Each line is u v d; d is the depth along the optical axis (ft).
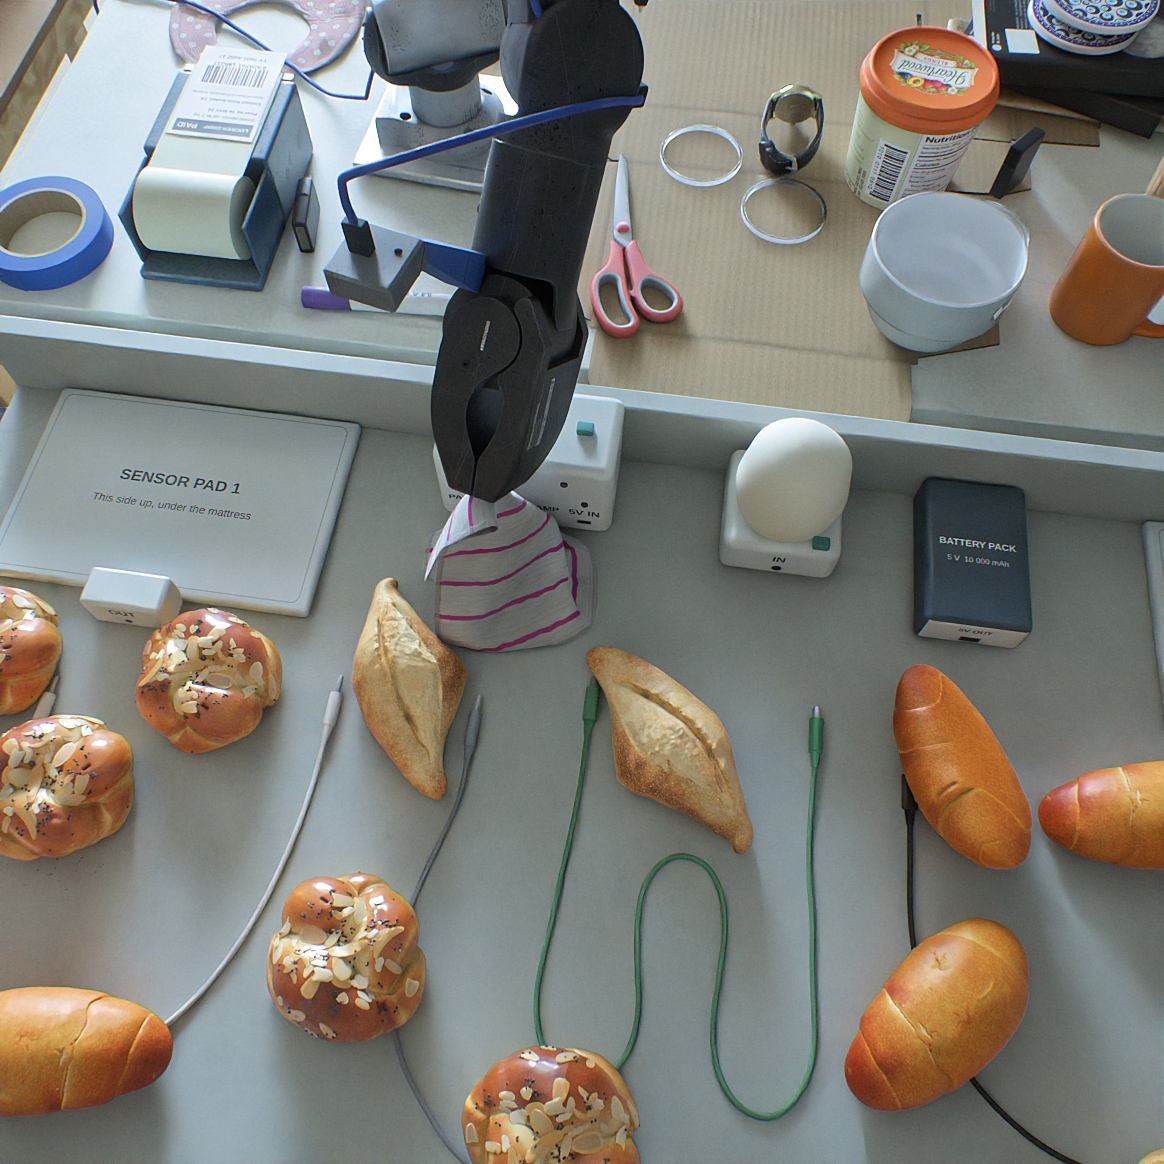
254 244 2.831
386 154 3.122
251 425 2.685
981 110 2.741
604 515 2.479
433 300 2.847
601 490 2.373
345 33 3.419
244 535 2.538
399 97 3.107
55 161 3.177
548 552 2.443
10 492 2.639
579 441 2.360
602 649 2.341
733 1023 2.068
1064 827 2.166
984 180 3.108
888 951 2.128
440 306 2.848
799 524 2.310
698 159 3.153
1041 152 3.174
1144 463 2.392
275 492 2.593
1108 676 2.398
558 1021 2.071
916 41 2.843
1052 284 2.935
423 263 1.607
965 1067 1.907
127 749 2.238
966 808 2.070
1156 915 2.158
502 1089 1.899
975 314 2.562
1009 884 2.188
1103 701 2.371
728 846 2.226
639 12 3.469
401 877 2.200
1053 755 2.314
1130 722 2.348
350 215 1.496
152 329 2.942
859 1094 1.969
